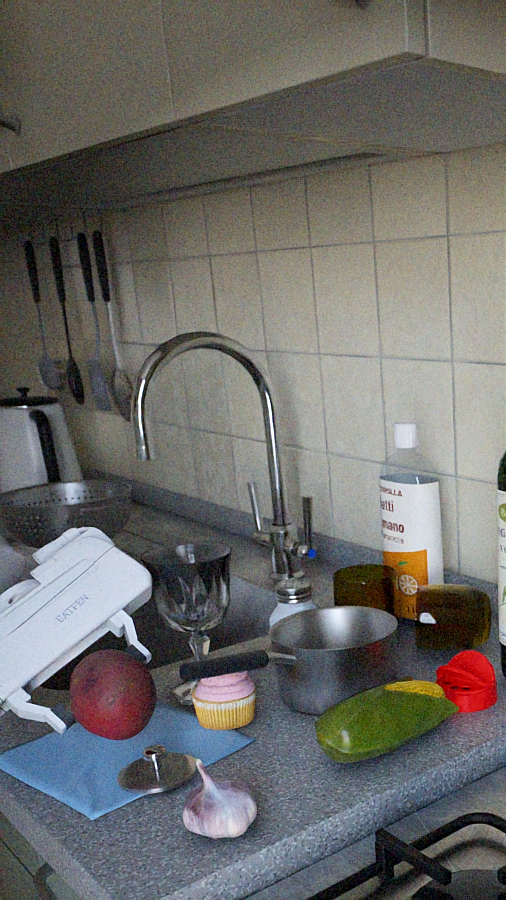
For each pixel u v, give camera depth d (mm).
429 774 810
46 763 826
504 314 1083
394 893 691
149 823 733
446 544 1267
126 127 930
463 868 719
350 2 658
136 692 738
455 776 836
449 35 651
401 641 1112
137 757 835
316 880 708
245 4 744
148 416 1155
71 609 769
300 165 1205
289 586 1012
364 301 1261
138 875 667
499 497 926
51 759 833
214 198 1462
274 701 952
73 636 760
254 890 699
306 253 1327
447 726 890
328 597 1272
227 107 803
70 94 998
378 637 1002
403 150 1051
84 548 796
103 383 1775
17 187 1379
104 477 1994
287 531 1328
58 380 1975
